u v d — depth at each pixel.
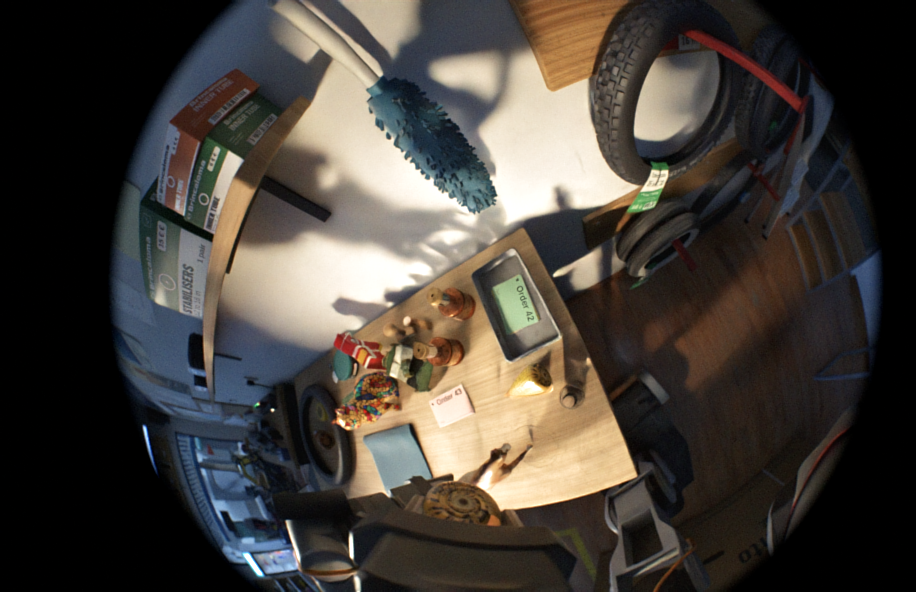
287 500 0.105
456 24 0.146
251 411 1.054
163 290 0.070
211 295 0.111
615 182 0.488
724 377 0.773
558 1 0.122
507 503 0.345
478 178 0.286
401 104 0.167
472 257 0.536
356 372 0.594
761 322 0.725
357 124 0.212
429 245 0.466
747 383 0.687
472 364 0.464
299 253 0.330
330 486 0.548
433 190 0.353
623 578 0.153
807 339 0.486
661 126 0.353
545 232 0.579
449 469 0.414
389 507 0.082
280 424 0.722
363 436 0.534
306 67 0.118
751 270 0.815
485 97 0.244
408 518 0.077
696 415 0.790
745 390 0.682
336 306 0.512
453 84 0.215
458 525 0.081
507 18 0.150
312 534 0.091
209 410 0.834
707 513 0.477
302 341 0.584
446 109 0.243
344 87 0.164
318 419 0.648
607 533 0.729
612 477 0.293
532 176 0.400
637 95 0.202
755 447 0.513
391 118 0.179
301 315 0.477
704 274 0.960
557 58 0.197
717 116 0.280
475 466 0.396
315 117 0.175
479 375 0.452
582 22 0.149
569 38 0.171
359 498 0.184
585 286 1.122
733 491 0.467
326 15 0.076
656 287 1.070
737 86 0.164
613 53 0.164
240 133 0.078
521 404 0.403
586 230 0.603
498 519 0.126
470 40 0.169
